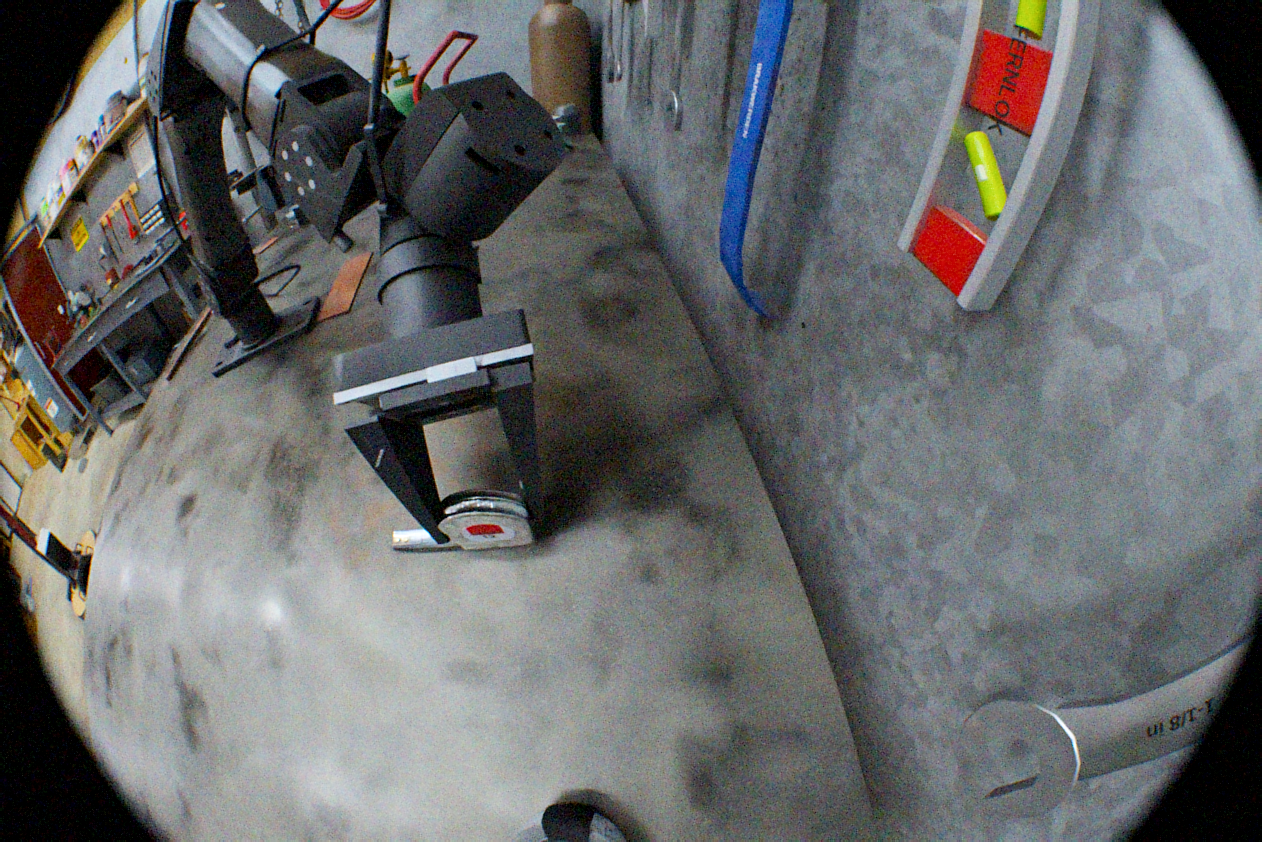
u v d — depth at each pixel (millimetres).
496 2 946
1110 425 76
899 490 214
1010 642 116
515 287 411
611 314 381
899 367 204
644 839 120
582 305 390
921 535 194
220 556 189
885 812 171
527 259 450
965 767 115
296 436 275
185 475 229
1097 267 72
